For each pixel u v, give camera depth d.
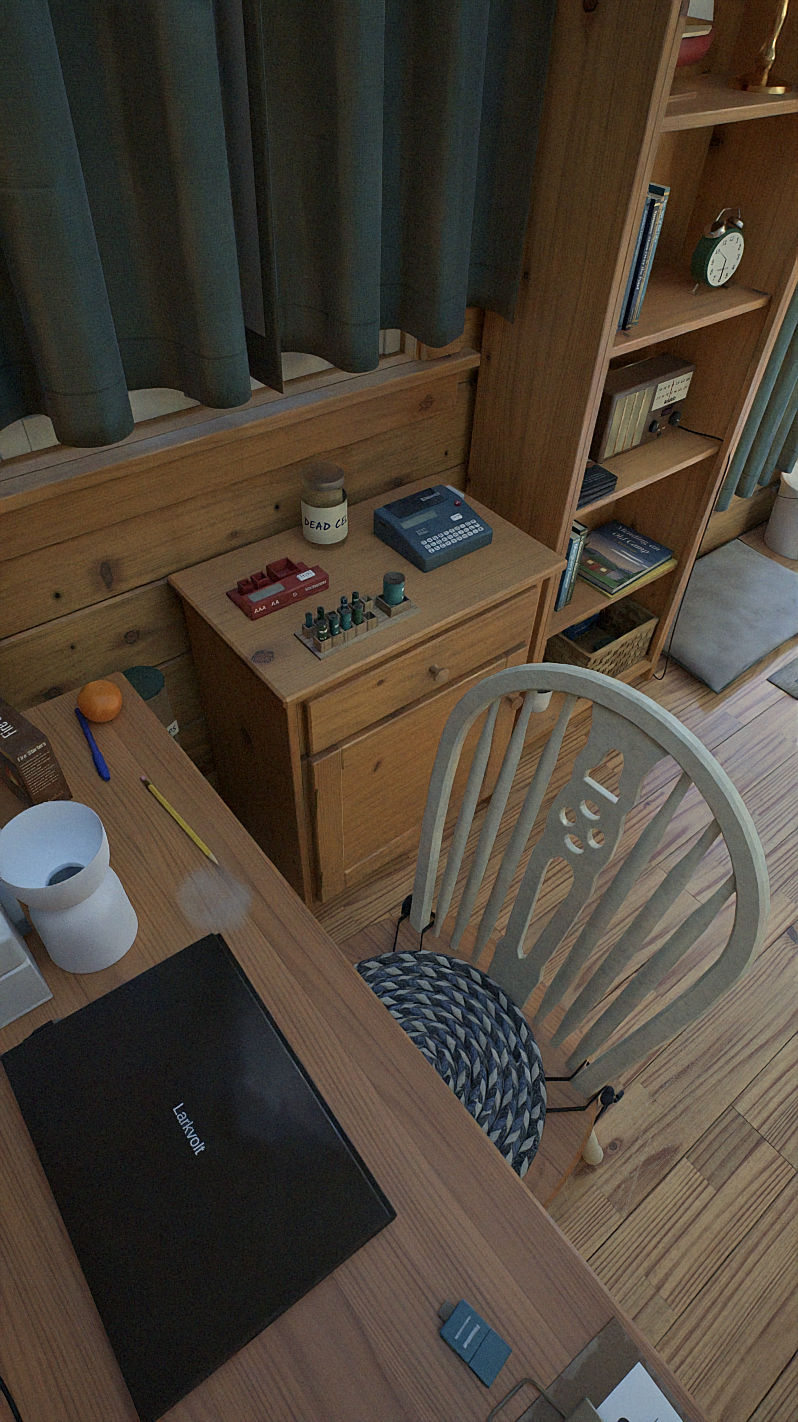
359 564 1.380
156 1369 0.602
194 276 0.969
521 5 1.091
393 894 1.773
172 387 1.123
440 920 1.193
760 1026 1.596
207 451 1.254
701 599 2.433
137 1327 0.619
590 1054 1.050
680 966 1.679
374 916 1.734
